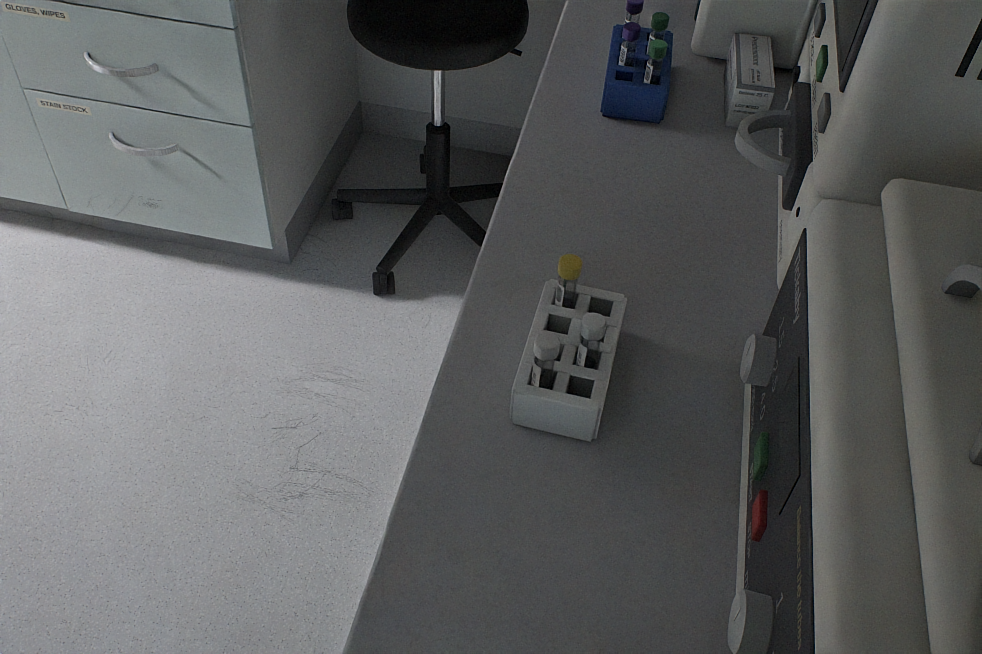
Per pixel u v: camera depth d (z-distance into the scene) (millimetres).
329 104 2021
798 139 671
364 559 1512
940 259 430
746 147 690
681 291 681
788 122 719
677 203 750
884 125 554
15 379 1731
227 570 1487
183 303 1883
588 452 579
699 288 684
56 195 1886
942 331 399
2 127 1780
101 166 1792
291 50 1750
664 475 570
